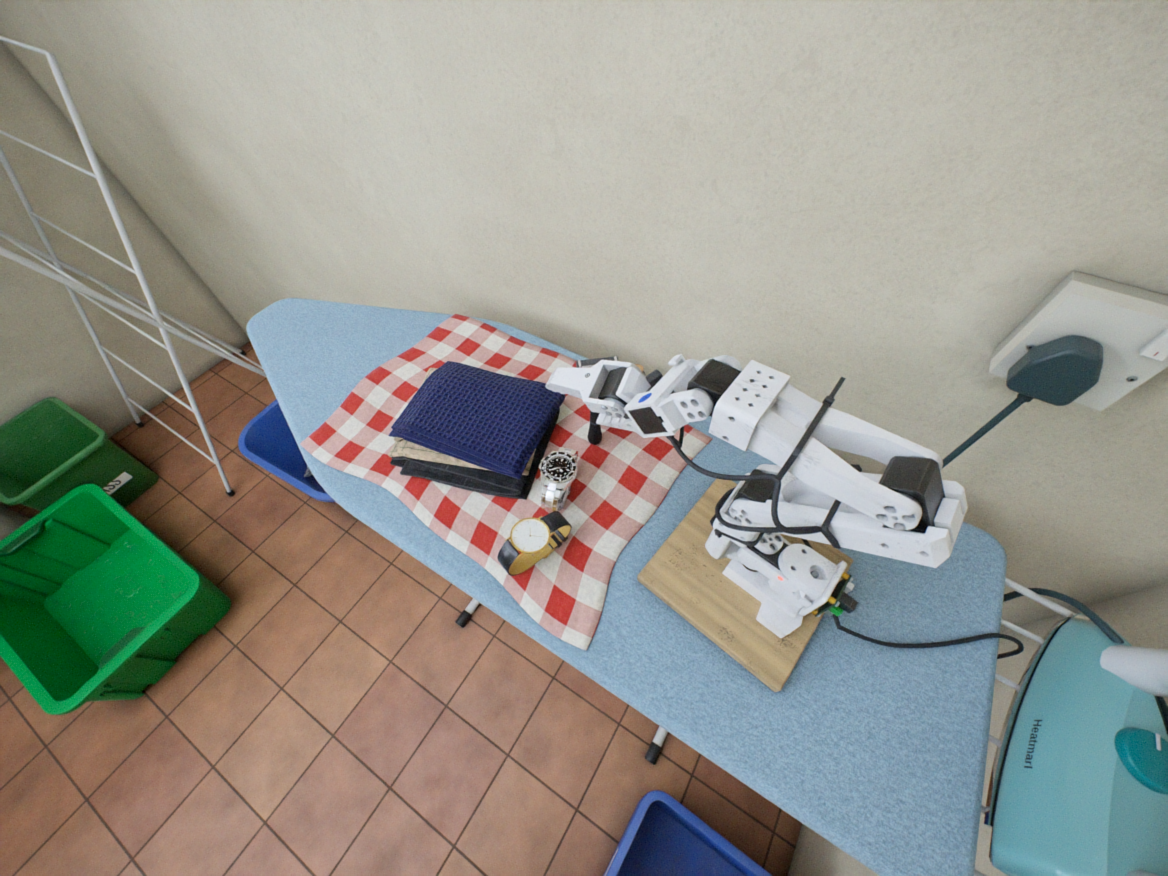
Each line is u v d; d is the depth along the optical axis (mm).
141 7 738
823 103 369
